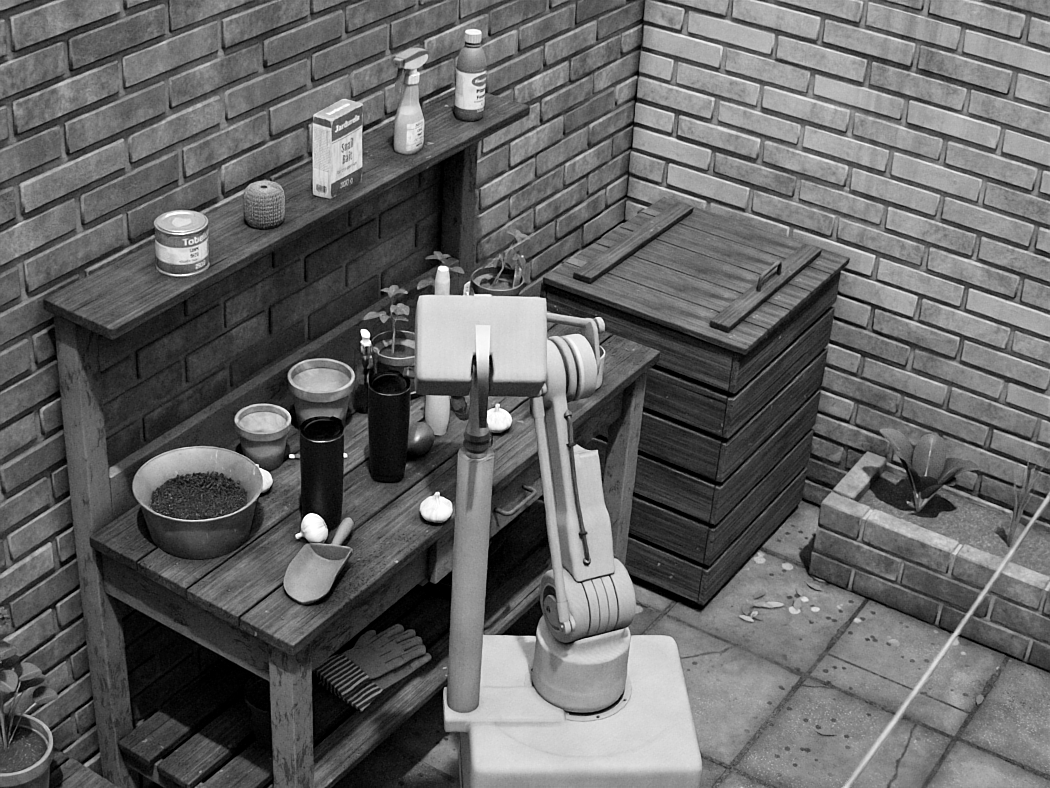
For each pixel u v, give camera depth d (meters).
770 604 4.346
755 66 4.287
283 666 2.927
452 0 3.640
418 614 3.768
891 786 3.795
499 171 4.055
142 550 3.052
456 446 3.404
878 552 4.311
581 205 4.474
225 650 3.031
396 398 3.176
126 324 2.806
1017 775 3.837
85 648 3.296
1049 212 3.996
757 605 4.344
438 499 3.164
